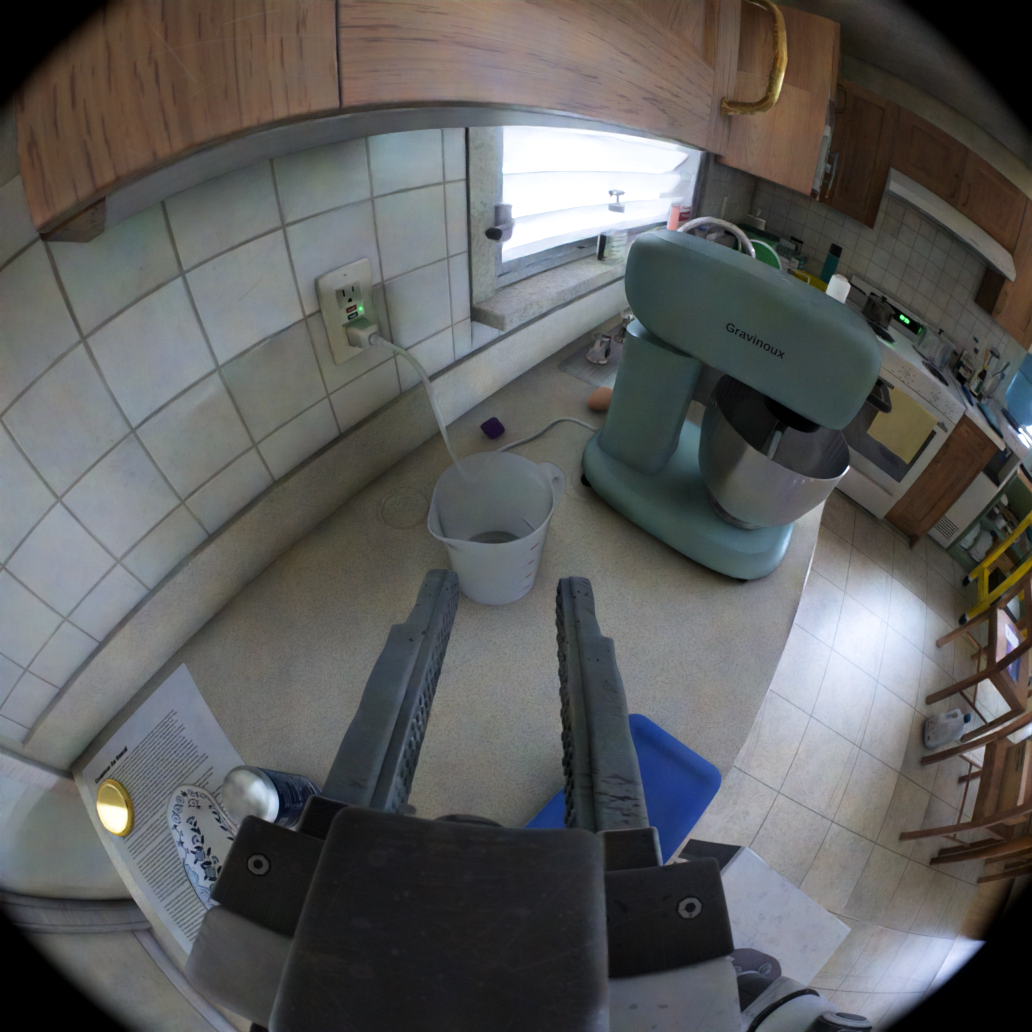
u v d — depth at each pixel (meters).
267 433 0.416
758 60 0.528
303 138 0.111
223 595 0.449
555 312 0.739
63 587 0.245
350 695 0.403
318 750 0.360
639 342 0.443
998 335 0.853
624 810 0.064
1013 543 1.080
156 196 0.110
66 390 0.193
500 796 0.343
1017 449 0.882
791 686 1.211
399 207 0.378
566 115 0.118
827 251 1.478
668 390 0.459
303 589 0.482
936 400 1.079
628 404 0.511
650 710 0.397
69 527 0.239
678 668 0.425
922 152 0.545
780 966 0.210
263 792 0.233
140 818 0.253
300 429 0.454
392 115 0.089
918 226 0.945
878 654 1.234
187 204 0.202
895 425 1.298
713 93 0.155
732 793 0.995
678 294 0.363
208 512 0.393
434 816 0.327
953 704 0.975
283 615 0.458
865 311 1.375
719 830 0.918
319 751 0.360
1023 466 0.911
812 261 1.578
